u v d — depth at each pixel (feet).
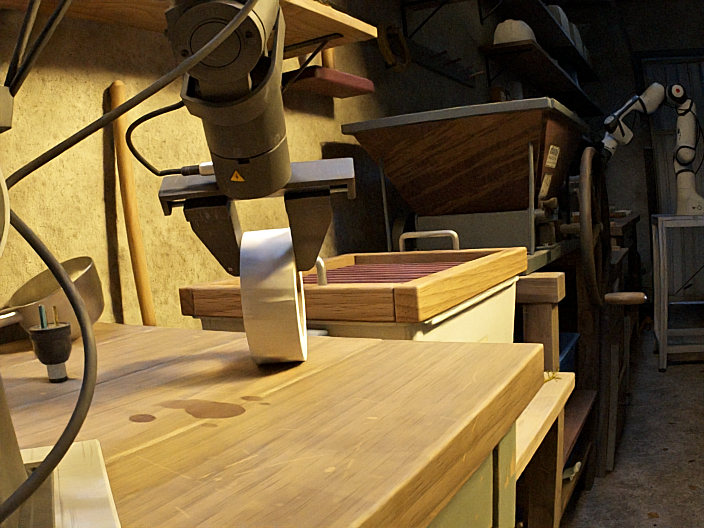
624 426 7.157
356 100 5.017
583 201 4.027
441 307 2.291
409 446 1.016
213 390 1.453
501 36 7.944
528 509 3.821
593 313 5.409
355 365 1.617
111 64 2.803
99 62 2.732
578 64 12.785
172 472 0.946
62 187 2.579
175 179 1.468
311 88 4.134
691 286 14.569
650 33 13.921
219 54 1.098
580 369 5.532
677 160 9.144
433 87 6.501
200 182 1.452
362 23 3.543
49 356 1.533
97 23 2.692
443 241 4.663
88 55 2.664
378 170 5.329
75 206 2.652
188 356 1.859
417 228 4.749
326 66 4.187
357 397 1.329
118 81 2.775
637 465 5.958
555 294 3.565
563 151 4.558
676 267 14.736
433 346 1.762
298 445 1.059
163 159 3.166
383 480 0.886
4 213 0.603
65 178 2.593
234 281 2.923
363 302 2.222
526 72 9.483
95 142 2.747
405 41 5.752
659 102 9.107
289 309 1.527
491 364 1.501
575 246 5.299
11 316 1.968
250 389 1.447
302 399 1.342
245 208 3.780
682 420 6.963
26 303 2.235
